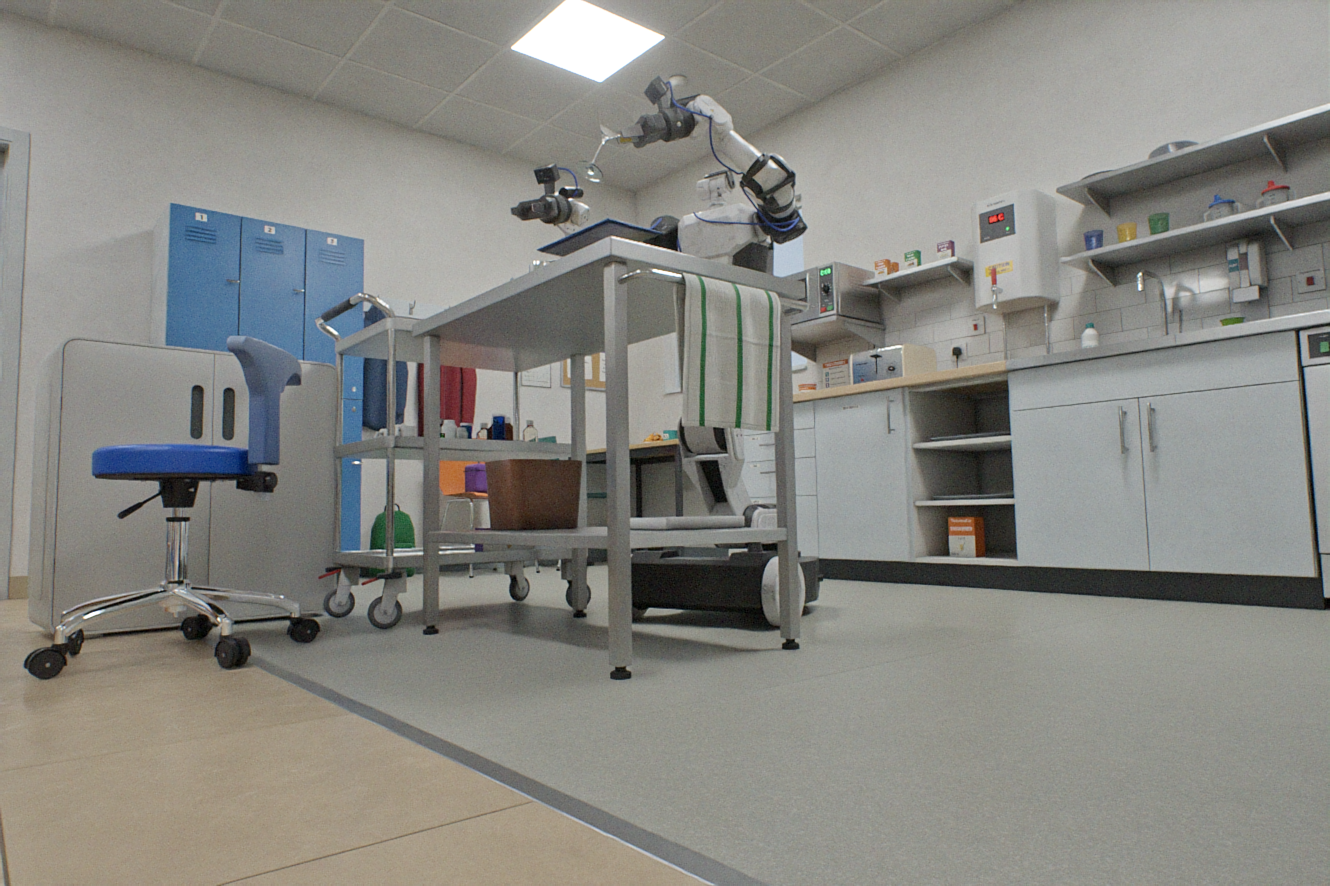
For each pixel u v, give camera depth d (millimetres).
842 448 3949
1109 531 3016
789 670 1766
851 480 3902
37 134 3976
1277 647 1935
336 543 2871
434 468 2445
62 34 4070
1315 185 3086
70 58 4083
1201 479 2798
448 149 5332
